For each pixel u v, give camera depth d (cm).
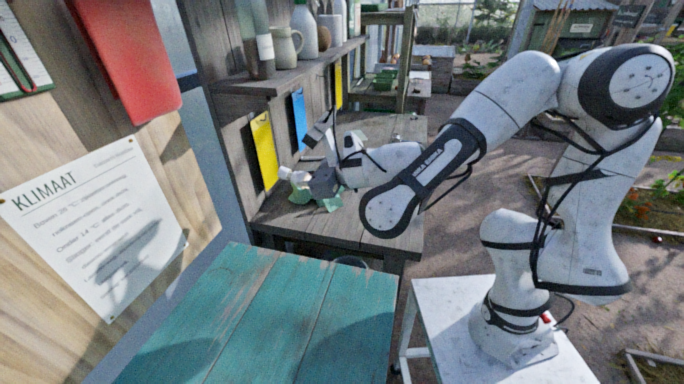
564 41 436.1
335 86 160.6
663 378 120.8
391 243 80.1
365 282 69.1
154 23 45.6
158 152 55.8
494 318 66.0
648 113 39.0
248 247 79.6
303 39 78.2
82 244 44.6
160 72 47.0
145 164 53.3
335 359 54.4
